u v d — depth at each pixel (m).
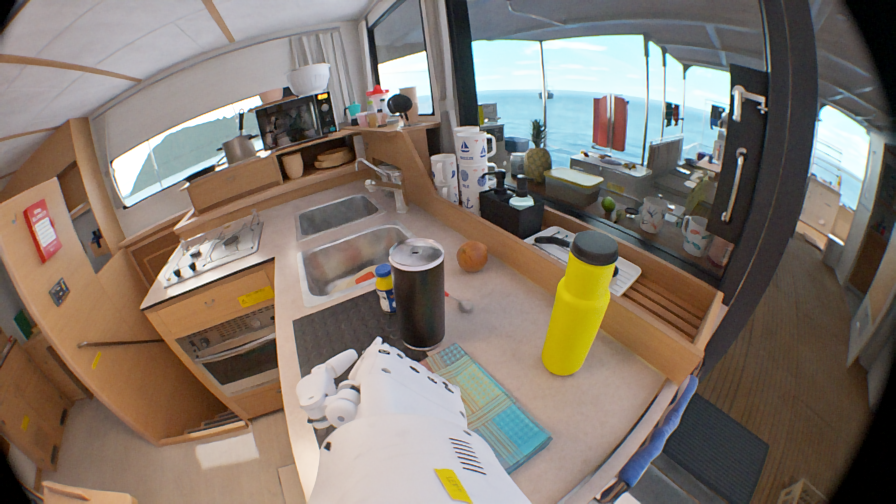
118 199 1.075
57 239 0.442
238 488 0.711
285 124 1.266
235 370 0.996
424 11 0.896
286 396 0.383
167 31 0.610
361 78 1.752
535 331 0.465
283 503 0.701
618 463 0.222
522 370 0.398
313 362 0.447
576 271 0.286
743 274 0.286
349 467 0.063
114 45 0.392
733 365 0.830
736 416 0.581
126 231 1.201
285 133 1.287
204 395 1.537
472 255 0.609
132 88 0.886
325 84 1.324
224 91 1.312
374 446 0.069
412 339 0.447
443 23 0.793
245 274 0.816
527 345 0.441
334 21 1.450
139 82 0.893
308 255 0.822
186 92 1.159
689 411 0.767
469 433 0.085
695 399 0.802
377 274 0.505
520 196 0.679
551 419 0.312
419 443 0.069
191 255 0.887
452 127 1.002
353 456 0.068
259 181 1.282
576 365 0.346
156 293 0.688
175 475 0.636
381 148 1.230
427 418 0.086
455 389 0.183
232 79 1.306
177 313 0.709
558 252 0.646
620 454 0.232
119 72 0.609
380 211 1.047
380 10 1.211
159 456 0.692
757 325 0.934
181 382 1.315
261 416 1.114
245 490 0.712
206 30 0.832
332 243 0.864
